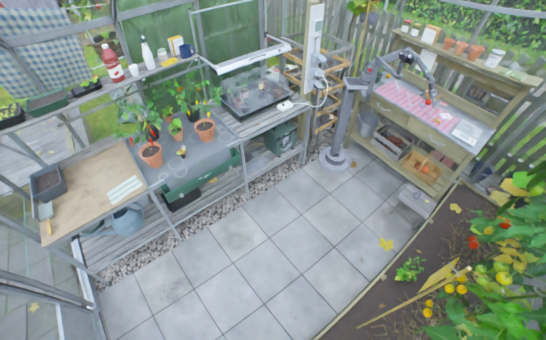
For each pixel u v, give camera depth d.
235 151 1.890
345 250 2.126
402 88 2.262
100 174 1.667
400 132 2.576
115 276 1.958
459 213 2.146
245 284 1.950
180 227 2.286
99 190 1.574
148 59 1.505
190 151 1.817
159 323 1.732
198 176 1.695
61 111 1.296
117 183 1.613
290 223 2.311
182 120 2.058
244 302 1.856
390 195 2.499
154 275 1.981
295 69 2.551
